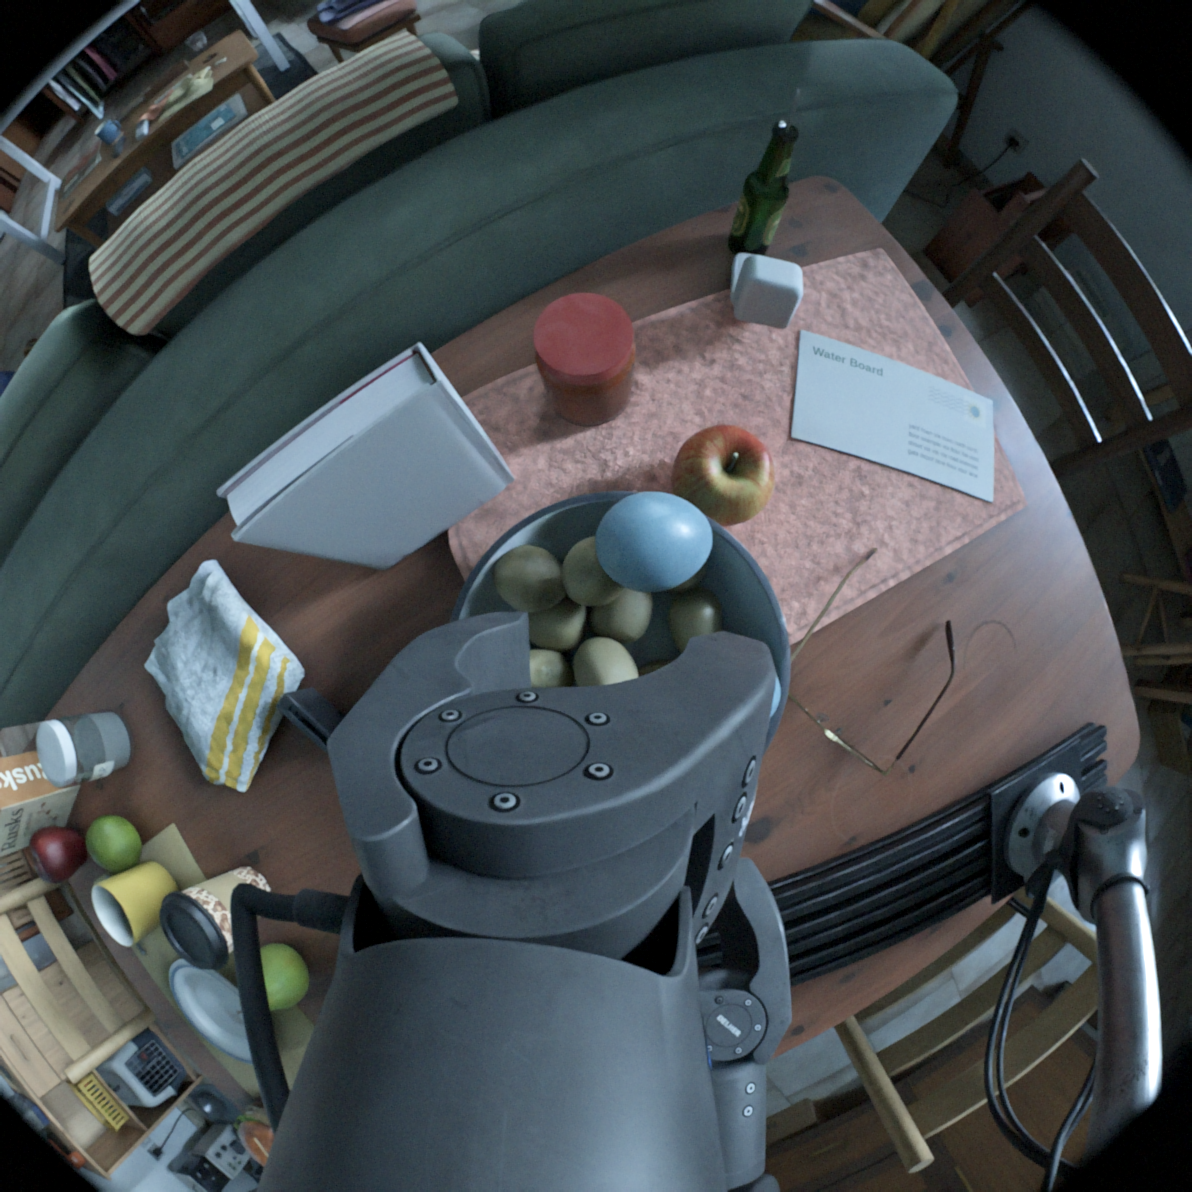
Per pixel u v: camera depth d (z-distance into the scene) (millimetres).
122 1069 911
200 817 440
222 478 487
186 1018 439
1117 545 1067
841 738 403
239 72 895
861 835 399
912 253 1128
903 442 396
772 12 349
